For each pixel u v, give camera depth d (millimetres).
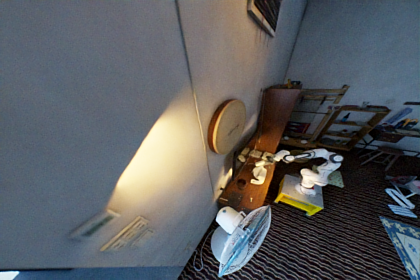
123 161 331
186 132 511
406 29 1623
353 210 1546
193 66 423
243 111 886
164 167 472
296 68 2392
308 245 1250
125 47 254
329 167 1178
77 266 323
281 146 2959
